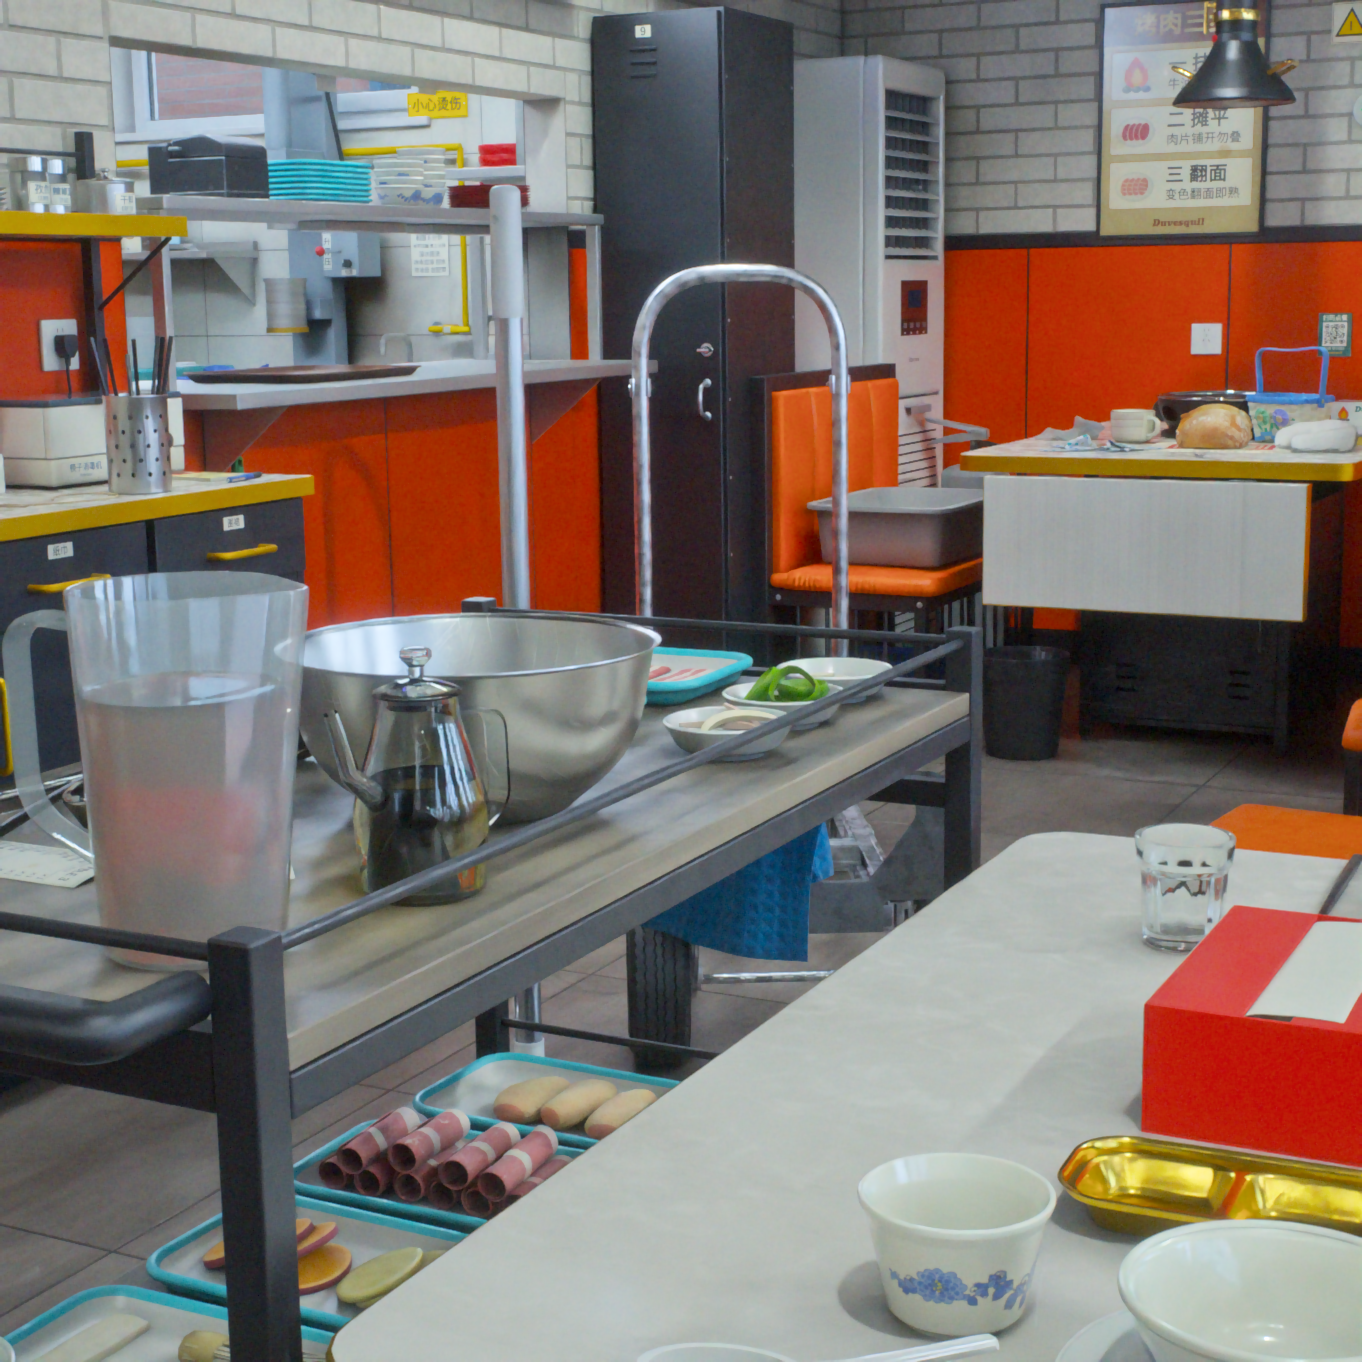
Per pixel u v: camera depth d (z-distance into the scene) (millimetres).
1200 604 4926
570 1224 957
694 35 5161
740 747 1359
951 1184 893
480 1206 1540
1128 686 5480
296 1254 890
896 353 6304
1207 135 6203
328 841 1187
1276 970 1088
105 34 3819
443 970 979
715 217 5215
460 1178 1545
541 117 5260
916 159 6465
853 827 3586
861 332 6219
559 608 5364
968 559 5601
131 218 3566
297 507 3639
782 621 5681
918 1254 833
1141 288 6366
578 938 1086
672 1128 1065
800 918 1736
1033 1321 862
